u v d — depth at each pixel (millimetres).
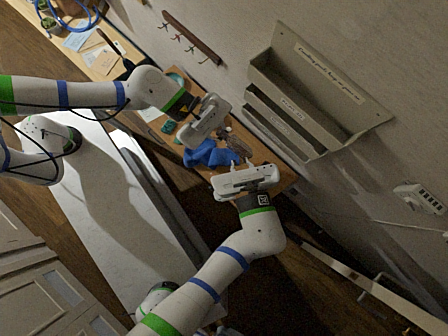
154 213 1323
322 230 2018
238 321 2002
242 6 602
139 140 2164
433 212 637
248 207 847
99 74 1747
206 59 958
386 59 430
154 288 1242
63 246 2065
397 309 775
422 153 546
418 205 653
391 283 1849
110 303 2015
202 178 2128
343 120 657
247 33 681
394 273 1551
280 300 2020
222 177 912
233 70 942
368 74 487
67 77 2226
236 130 1352
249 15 611
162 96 848
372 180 819
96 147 1361
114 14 1590
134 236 1310
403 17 356
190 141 920
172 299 768
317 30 493
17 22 2284
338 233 1853
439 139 480
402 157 610
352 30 432
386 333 1992
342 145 621
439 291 1189
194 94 1374
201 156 1298
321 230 2020
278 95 660
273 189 1318
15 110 801
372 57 448
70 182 1340
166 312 732
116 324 1940
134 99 902
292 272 2045
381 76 467
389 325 1999
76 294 1893
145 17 1194
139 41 1683
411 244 991
